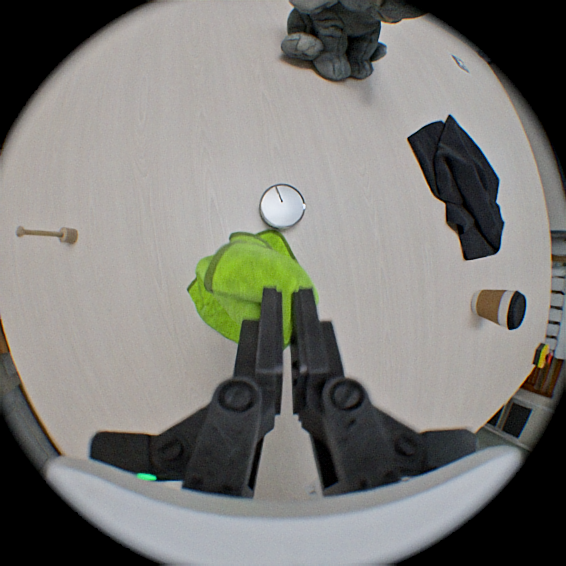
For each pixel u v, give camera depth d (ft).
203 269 0.643
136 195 0.777
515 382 1.353
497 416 3.458
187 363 0.872
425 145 0.908
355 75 0.810
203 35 0.697
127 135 0.734
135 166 0.761
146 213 0.792
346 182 0.885
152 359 0.850
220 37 0.715
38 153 0.632
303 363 0.190
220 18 0.684
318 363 0.185
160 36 0.652
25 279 0.703
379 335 0.975
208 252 0.842
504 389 1.304
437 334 1.034
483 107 0.978
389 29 0.811
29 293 0.715
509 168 1.057
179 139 0.776
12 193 0.617
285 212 0.791
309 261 0.897
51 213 0.706
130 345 0.831
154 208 0.795
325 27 0.536
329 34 0.563
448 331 1.046
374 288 0.947
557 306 1.628
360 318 0.952
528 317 1.255
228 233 0.845
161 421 0.880
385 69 0.849
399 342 0.997
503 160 1.039
